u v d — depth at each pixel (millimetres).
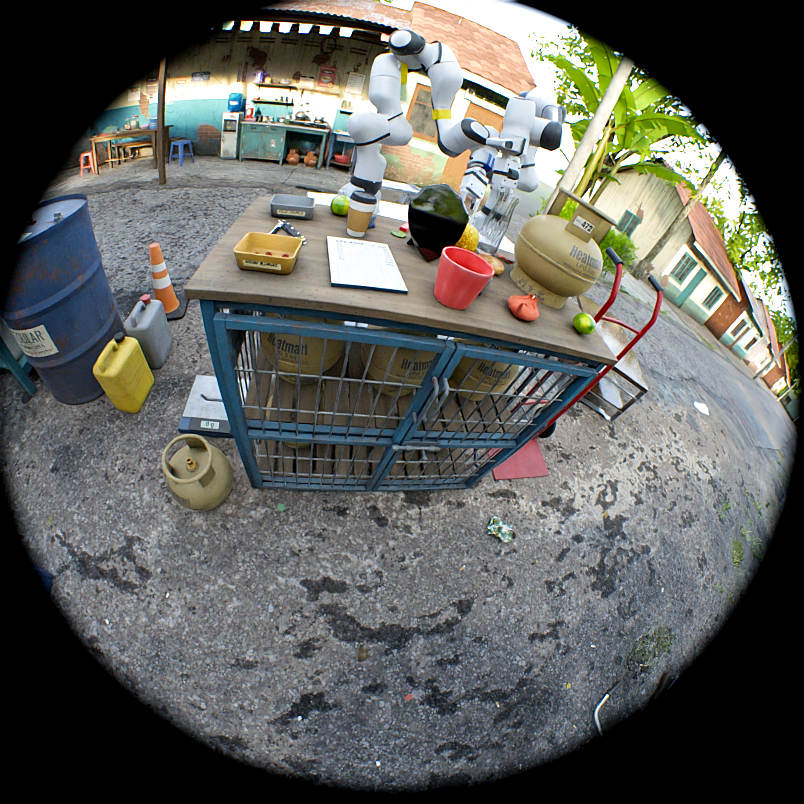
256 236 510
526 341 613
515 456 1622
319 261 562
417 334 802
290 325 504
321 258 572
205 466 912
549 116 665
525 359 651
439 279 555
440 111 749
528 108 553
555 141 623
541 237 645
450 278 529
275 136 3930
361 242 650
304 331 518
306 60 3205
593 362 726
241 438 777
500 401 1132
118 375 937
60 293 686
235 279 459
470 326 564
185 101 3206
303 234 626
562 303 771
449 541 1219
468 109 4267
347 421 1371
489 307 636
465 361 964
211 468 879
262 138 3906
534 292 752
